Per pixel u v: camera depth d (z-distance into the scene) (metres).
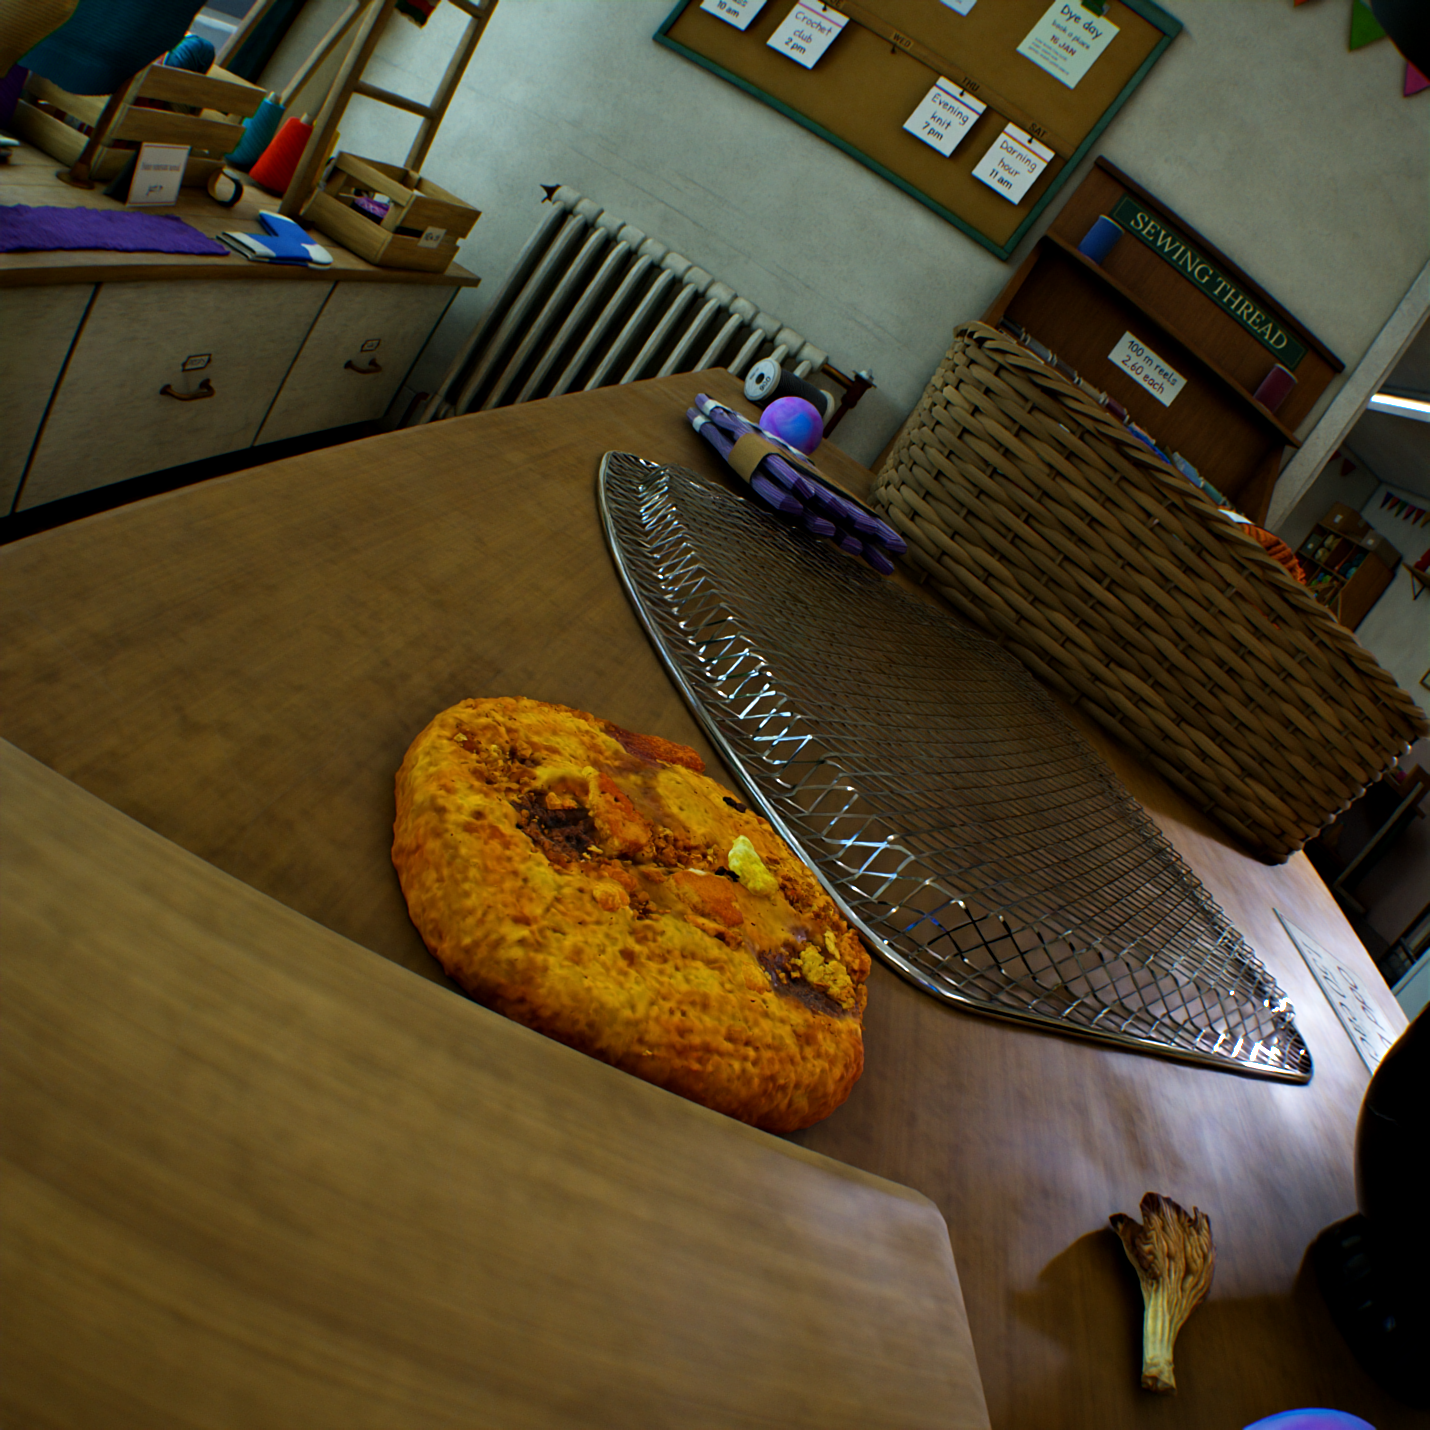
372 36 1.585
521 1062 0.093
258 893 0.090
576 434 0.402
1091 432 0.506
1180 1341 0.169
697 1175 0.094
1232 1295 0.191
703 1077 0.144
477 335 2.281
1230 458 2.220
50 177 1.197
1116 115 2.011
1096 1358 0.153
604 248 2.250
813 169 2.167
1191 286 2.104
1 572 0.143
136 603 0.161
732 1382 0.076
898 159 2.121
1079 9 1.921
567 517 0.320
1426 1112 0.192
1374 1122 0.210
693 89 2.135
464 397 2.330
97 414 1.276
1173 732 0.553
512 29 2.127
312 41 2.047
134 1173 0.061
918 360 2.283
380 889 0.149
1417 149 1.882
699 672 0.285
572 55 2.137
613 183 2.237
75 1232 0.054
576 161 2.229
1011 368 0.514
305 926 0.090
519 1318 0.071
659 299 2.250
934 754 0.320
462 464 0.303
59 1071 0.062
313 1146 0.072
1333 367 2.093
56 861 0.076
